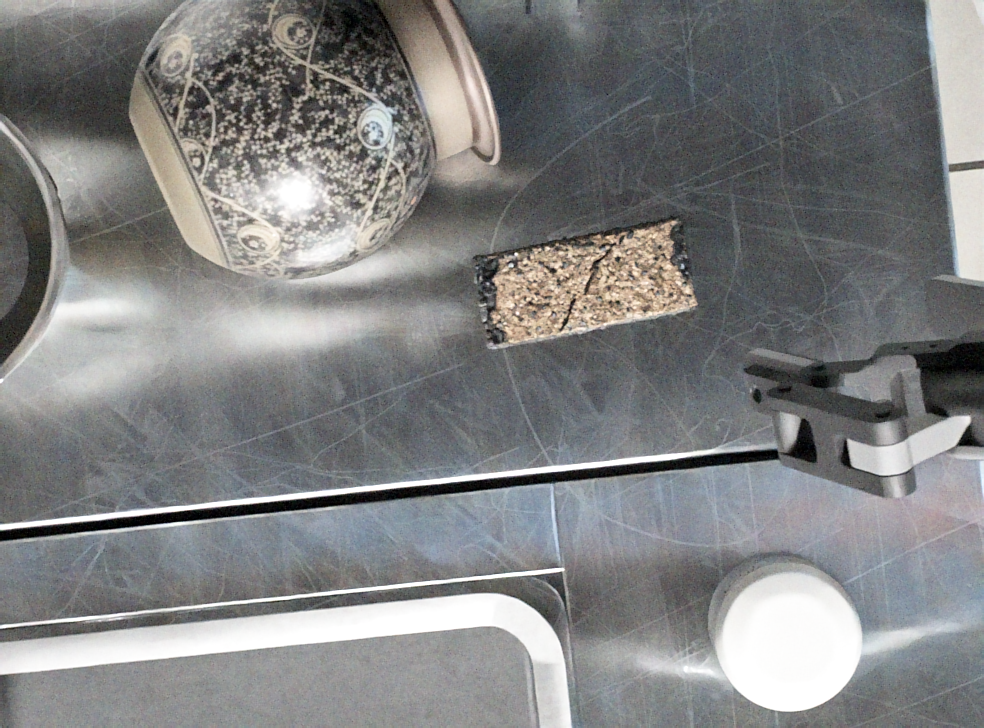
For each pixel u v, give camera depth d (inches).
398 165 28.92
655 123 32.60
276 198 28.18
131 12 33.06
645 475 32.53
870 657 32.29
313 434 32.80
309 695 38.34
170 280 32.96
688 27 32.60
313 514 32.78
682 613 32.45
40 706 38.60
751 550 32.41
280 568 32.79
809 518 32.37
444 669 38.22
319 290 32.83
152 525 32.96
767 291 32.47
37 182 29.42
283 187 28.09
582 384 32.59
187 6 29.06
